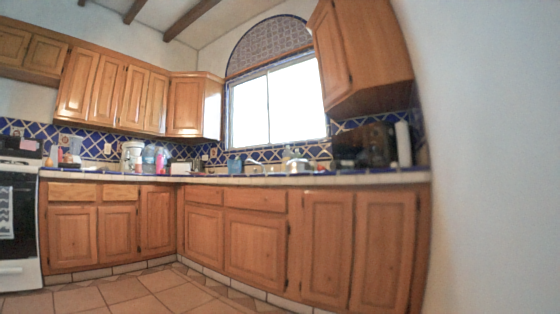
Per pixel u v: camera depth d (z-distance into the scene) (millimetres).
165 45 2740
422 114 762
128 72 1993
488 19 145
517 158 140
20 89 1403
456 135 376
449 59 332
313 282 1017
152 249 1735
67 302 944
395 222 794
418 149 998
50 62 1398
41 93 1562
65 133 1735
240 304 1209
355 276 871
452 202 424
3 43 1067
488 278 179
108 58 1825
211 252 1584
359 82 1001
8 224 847
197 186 1820
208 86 2463
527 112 114
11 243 875
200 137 2436
